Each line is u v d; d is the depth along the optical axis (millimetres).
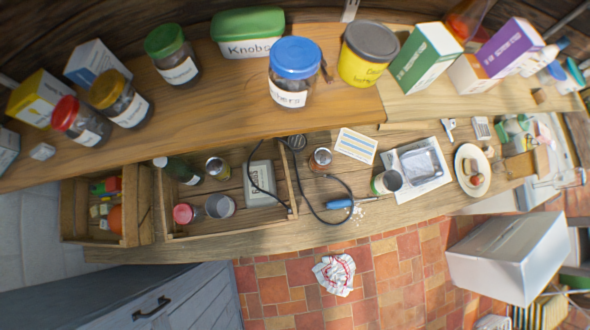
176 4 284
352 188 719
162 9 285
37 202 488
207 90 335
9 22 152
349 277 1415
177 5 287
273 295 1426
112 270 744
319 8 350
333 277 1447
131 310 386
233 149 743
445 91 338
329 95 331
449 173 719
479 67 284
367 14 367
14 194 393
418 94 334
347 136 757
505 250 937
